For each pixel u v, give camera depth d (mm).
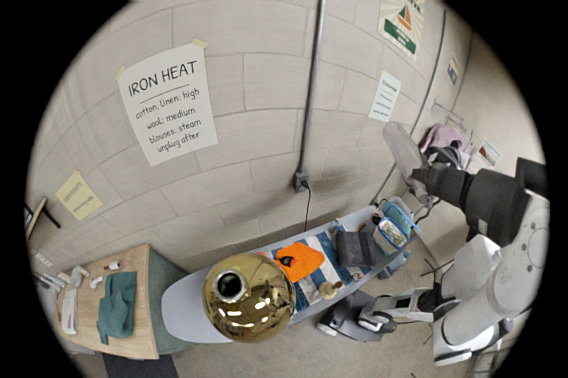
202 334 396
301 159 662
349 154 784
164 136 338
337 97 481
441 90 531
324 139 638
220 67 267
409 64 363
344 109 538
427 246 1670
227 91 336
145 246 590
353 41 279
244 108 404
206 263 1046
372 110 581
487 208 62
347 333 941
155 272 607
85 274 304
